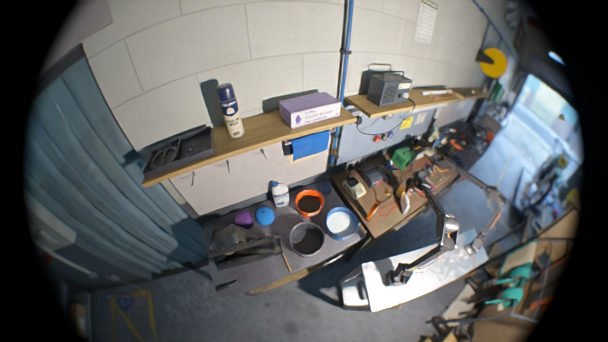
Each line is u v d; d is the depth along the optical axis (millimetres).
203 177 831
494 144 3326
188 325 1148
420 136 1618
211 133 633
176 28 386
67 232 540
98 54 271
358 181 1241
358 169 1418
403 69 941
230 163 855
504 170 2604
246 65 601
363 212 1143
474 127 1733
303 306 1404
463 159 1521
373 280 876
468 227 1830
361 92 946
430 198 746
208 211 1019
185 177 776
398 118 1228
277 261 944
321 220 1132
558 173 993
